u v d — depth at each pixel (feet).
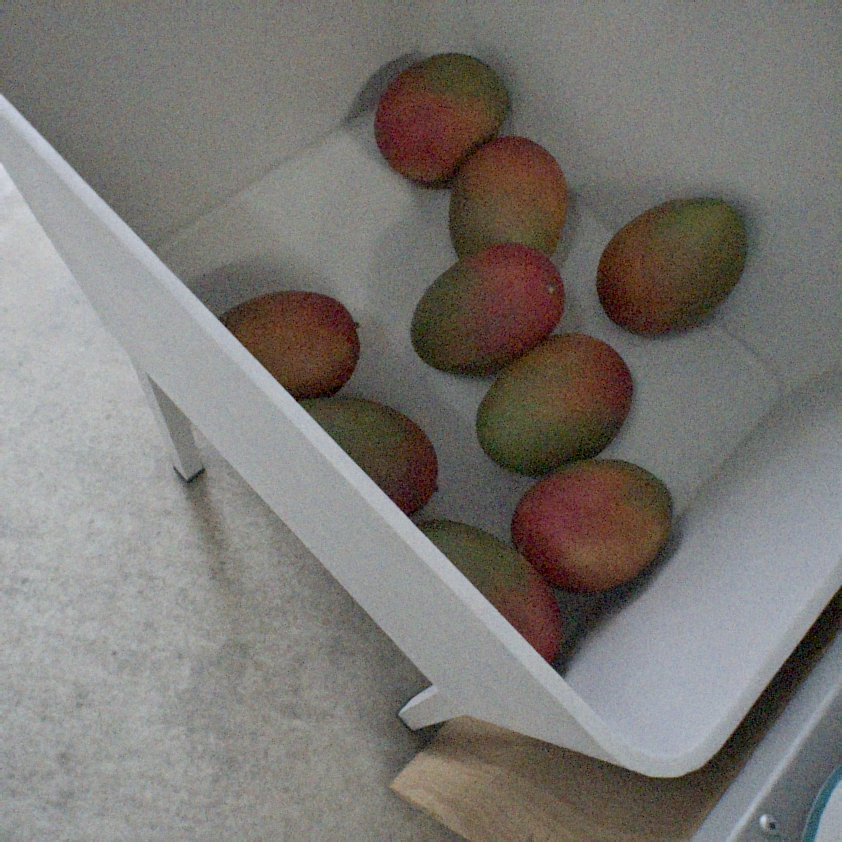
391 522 1.106
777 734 1.060
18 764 3.374
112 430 3.988
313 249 2.450
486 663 1.266
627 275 2.252
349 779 3.533
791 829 0.963
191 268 2.364
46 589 3.657
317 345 1.947
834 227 2.053
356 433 1.855
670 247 2.156
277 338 1.927
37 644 3.563
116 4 1.688
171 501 3.894
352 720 3.629
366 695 3.678
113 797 3.377
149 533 3.820
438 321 2.082
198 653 3.645
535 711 1.222
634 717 1.297
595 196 2.584
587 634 1.966
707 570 1.635
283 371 1.935
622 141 2.372
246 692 3.610
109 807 3.361
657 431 2.377
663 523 1.947
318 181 2.551
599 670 1.650
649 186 2.402
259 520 3.920
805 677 1.136
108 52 1.759
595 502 1.872
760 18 1.869
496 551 1.854
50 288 4.237
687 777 1.174
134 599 3.695
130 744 3.463
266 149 2.426
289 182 2.533
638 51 2.152
